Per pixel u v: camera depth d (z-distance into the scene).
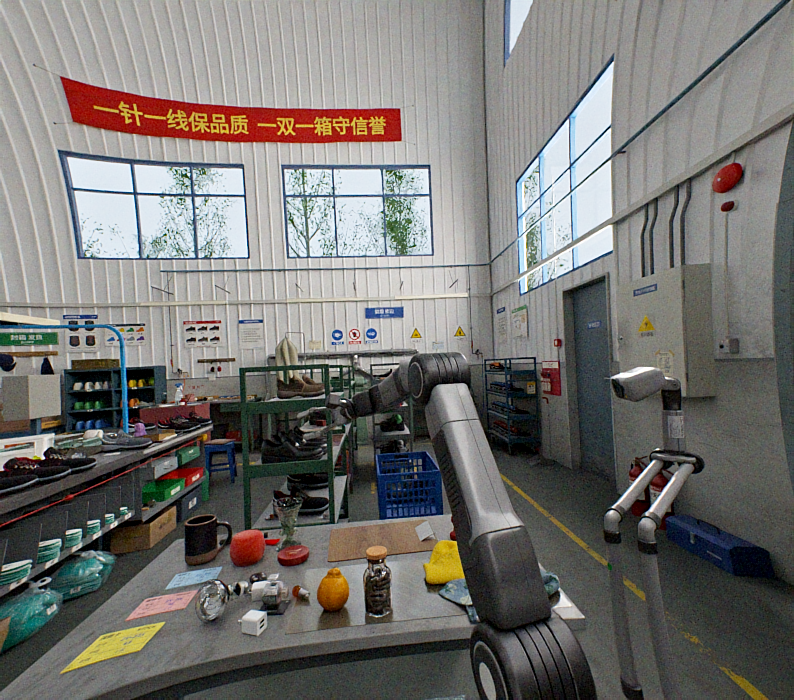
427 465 3.180
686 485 3.111
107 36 7.067
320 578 1.067
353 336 7.322
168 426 3.836
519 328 6.194
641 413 3.543
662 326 2.972
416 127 7.440
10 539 2.294
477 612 0.494
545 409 5.429
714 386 2.805
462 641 0.886
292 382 2.826
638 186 3.505
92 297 6.978
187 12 7.160
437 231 7.481
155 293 7.072
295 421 6.686
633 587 2.383
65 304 6.909
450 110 7.492
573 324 4.799
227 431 6.940
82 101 6.986
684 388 2.803
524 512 3.525
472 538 0.495
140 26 7.086
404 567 1.100
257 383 7.183
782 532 2.536
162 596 1.044
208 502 4.235
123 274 7.034
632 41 3.633
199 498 4.085
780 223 1.510
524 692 0.417
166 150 7.104
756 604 2.333
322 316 7.294
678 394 0.789
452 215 7.505
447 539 1.259
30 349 6.909
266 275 7.224
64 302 6.960
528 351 5.945
